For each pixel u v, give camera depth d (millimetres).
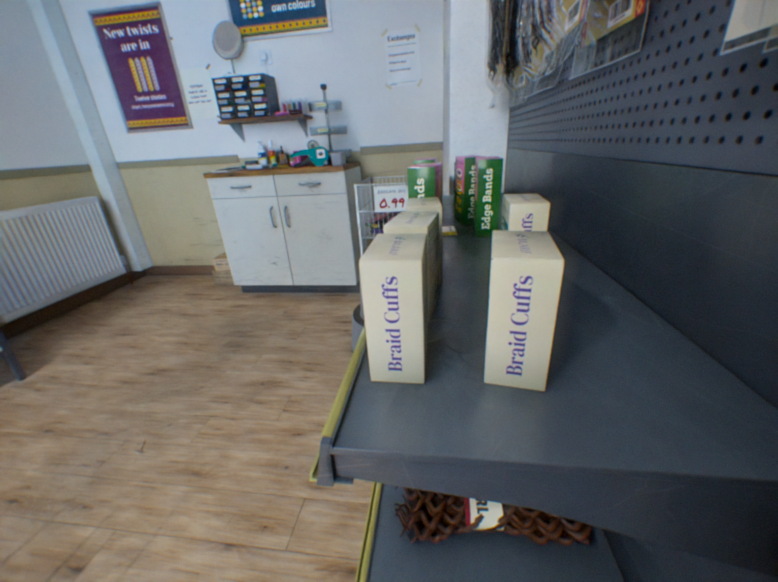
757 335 209
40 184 2140
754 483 159
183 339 1849
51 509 981
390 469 194
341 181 1938
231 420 1265
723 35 233
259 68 2153
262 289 2385
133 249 2675
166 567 824
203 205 2583
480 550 393
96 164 2430
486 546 396
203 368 1586
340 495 968
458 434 192
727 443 177
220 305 2236
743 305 219
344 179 1931
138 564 834
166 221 2681
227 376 1517
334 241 2091
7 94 1978
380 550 399
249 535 882
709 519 176
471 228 631
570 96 501
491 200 545
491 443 185
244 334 1860
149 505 974
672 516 179
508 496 190
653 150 309
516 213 349
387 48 2014
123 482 1049
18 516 967
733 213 226
